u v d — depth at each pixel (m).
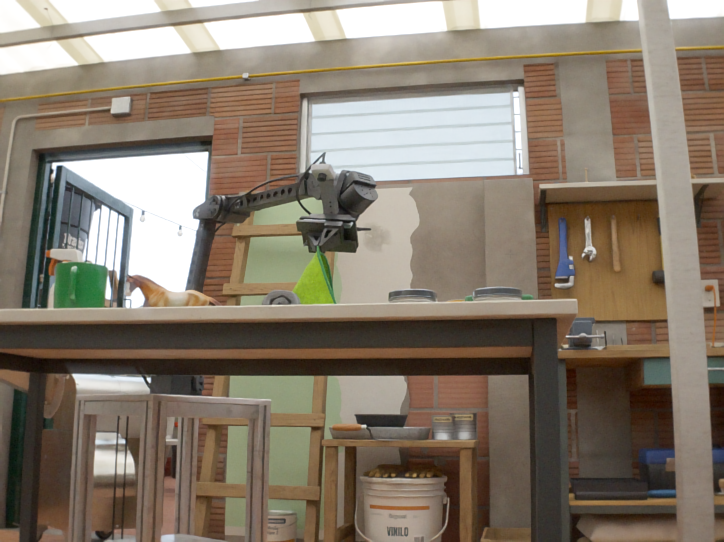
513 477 2.987
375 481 2.779
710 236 3.130
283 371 1.712
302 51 3.679
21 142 3.872
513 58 3.442
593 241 3.203
